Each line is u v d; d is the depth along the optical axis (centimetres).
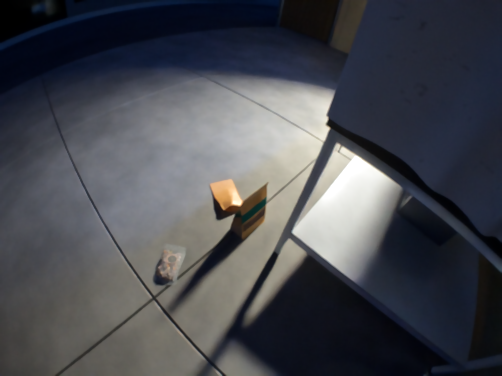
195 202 110.1
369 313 83.2
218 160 132.2
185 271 87.2
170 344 67.0
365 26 28.4
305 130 168.8
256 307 81.3
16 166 104.1
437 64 24.6
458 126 26.5
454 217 35.8
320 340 74.7
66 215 91.5
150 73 209.7
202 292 82.2
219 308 79.1
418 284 70.6
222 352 68.3
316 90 230.4
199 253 93.0
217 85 201.9
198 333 71.5
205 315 76.4
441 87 26.4
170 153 130.8
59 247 80.4
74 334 59.7
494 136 22.0
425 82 27.6
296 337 74.9
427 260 78.4
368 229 85.6
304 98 209.4
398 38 25.8
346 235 82.3
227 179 123.3
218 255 93.8
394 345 73.5
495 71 18.0
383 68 30.3
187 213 105.2
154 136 139.6
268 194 120.4
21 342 48.9
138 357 61.3
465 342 53.5
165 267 83.7
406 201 88.9
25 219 83.8
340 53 414.2
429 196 38.4
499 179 24.0
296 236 79.3
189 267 88.4
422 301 65.9
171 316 73.8
